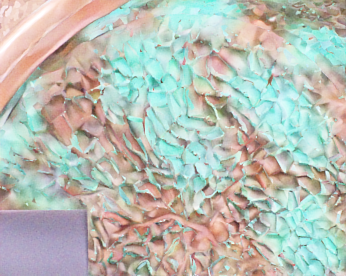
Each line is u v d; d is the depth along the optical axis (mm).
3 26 447
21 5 441
